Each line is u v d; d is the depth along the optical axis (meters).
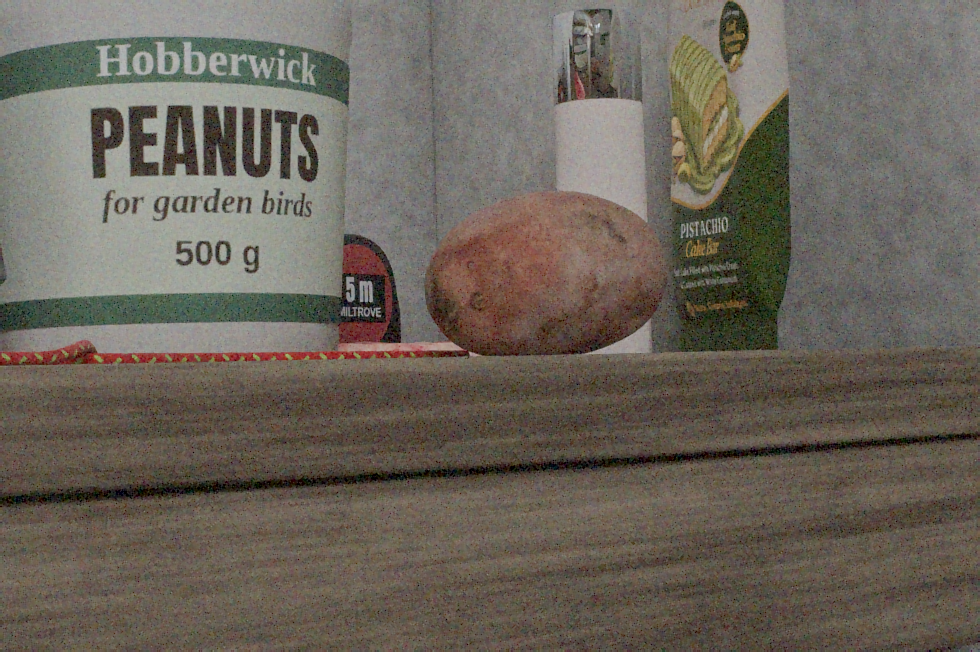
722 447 0.527
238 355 0.524
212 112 0.527
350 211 0.970
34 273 0.534
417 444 0.465
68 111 0.525
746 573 0.537
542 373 0.489
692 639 0.524
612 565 0.507
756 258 0.650
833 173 0.729
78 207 0.525
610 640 0.506
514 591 0.487
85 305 0.526
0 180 0.546
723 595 0.531
